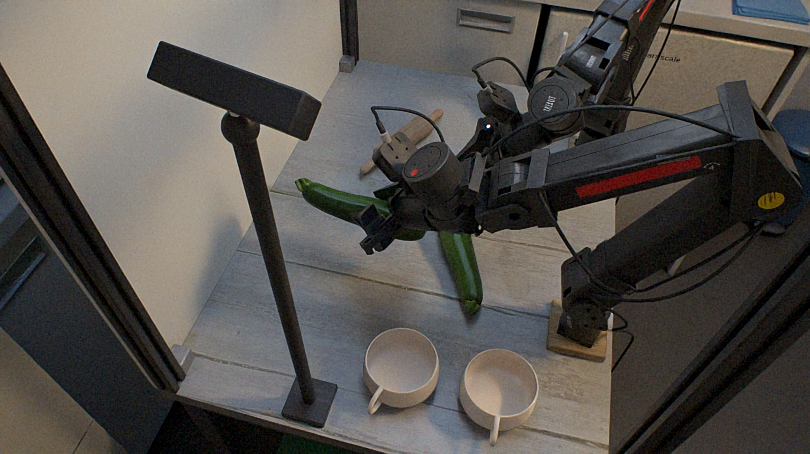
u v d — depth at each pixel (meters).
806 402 1.574
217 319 0.853
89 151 0.555
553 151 1.112
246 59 0.835
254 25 0.837
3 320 0.848
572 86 0.739
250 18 0.820
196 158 0.757
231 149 0.850
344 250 0.943
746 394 1.590
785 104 1.912
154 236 0.698
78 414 0.777
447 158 0.617
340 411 0.764
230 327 0.845
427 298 0.885
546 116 0.568
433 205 0.647
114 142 0.589
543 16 1.910
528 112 0.801
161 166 0.682
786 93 1.297
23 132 0.442
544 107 0.722
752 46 1.230
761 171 0.517
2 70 0.405
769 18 1.189
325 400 0.762
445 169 0.617
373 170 1.068
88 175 0.561
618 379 1.617
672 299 1.798
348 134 1.133
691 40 1.256
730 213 0.562
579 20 1.291
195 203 0.779
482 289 0.868
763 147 0.497
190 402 0.786
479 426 0.754
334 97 1.211
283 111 0.352
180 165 0.723
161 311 0.750
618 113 0.950
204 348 0.821
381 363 0.801
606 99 0.956
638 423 0.552
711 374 0.416
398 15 1.410
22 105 0.429
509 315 0.867
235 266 0.918
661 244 0.637
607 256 0.700
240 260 0.926
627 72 0.923
